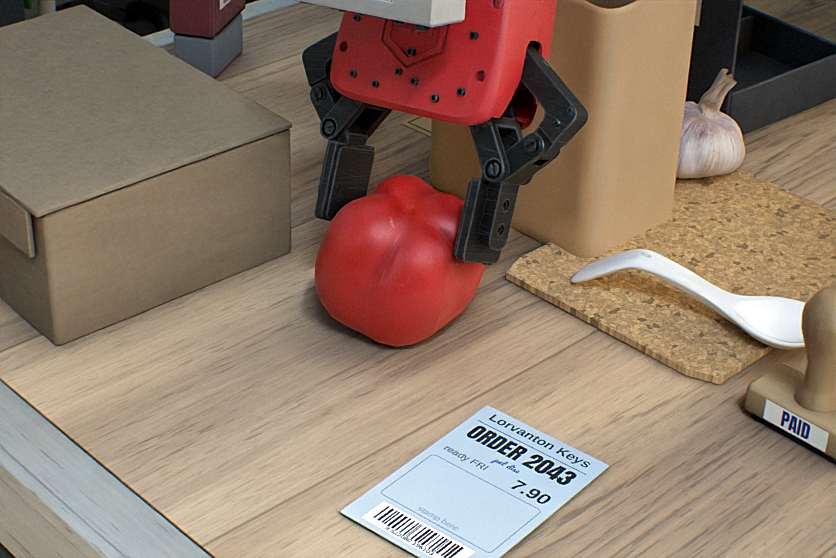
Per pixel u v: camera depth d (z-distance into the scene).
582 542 0.700
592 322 0.844
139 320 0.836
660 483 0.736
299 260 0.892
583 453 0.749
